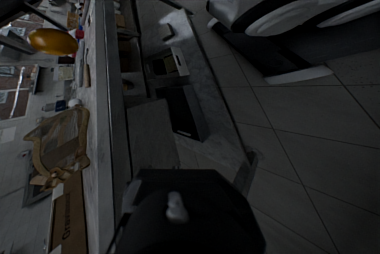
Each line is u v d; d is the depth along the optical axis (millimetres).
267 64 492
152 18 1551
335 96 467
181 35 894
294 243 520
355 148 428
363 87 424
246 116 687
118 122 256
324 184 472
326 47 404
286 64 449
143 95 1261
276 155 582
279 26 234
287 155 554
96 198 192
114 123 250
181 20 905
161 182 110
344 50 377
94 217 194
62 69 974
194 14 1022
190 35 828
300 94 536
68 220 236
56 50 170
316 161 491
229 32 634
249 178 495
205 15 943
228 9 236
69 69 1003
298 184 523
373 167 401
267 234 587
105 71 289
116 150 232
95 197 197
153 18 1532
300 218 512
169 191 73
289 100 561
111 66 302
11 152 1965
